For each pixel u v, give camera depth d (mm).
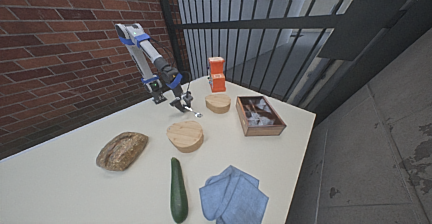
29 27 746
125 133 424
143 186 342
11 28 706
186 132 437
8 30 702
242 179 342
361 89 470
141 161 406
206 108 649
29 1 707
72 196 328
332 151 404
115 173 375
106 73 1144
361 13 390
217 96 647
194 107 661
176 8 1333
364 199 222
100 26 968
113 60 1137
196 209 295
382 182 211
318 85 1252
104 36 1013
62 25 832
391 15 355
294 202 434
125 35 407
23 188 349
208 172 368
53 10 779
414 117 227
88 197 324
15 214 300
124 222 280
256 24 653
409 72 301
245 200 296
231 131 504
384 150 242
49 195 332
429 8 310
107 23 990
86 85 1078
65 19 829
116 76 1217
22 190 345
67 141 491
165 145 457
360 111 392
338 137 420
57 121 1049
